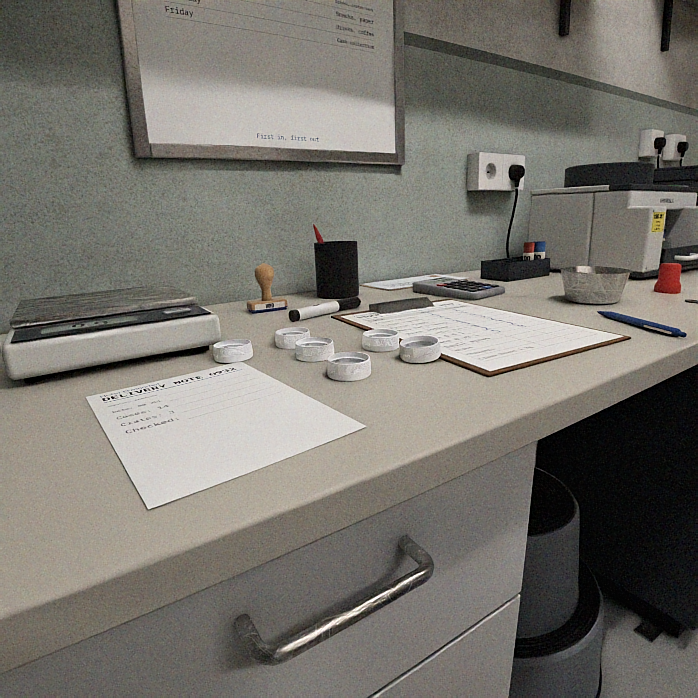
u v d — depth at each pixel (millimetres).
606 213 953
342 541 288
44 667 202
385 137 940
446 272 1127
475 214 1138
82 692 215
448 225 1096
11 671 194
